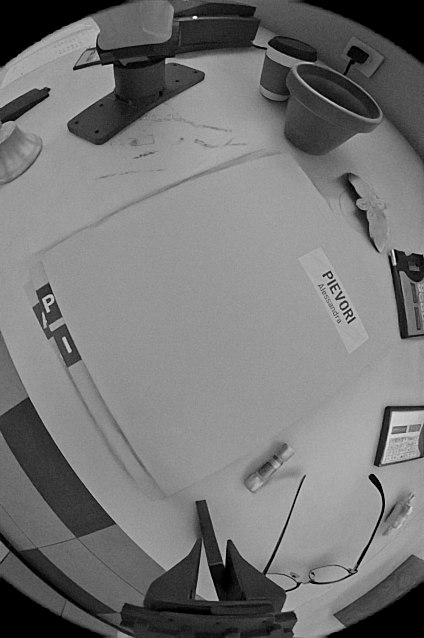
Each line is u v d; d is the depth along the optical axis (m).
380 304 0.242
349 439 0.237
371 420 0.244
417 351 0.265
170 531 0.200
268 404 0.212
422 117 0.263
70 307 0.198
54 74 0.247
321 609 0.199
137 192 0.237
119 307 0.204
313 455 0.230
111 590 0.739
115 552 0.795
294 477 0.224
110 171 0.236
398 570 0.214
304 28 0.280
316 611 0.197
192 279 0.216
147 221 0.216
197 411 0.203
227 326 0.215
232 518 0.211
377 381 0.250
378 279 0.266
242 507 0.213
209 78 0.277
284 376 0.217
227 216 0.228
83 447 0.201
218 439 0.202
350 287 0.238
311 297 0.230
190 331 0.210
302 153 0.275
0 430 0.798
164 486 0.190
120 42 0.117
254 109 0.277
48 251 0.200
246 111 0.274
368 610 0.150
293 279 0.229
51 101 0.238
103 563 0.773
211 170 0.242
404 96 0.261
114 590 0.743
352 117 0.179
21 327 0.205
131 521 0.196
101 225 0.210
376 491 0.235
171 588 0.082
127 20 0.074
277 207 0.237
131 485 0.202
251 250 0.227
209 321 0.213
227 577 0.118
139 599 0.751
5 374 0.835
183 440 0.198
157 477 0.191
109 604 0.709
